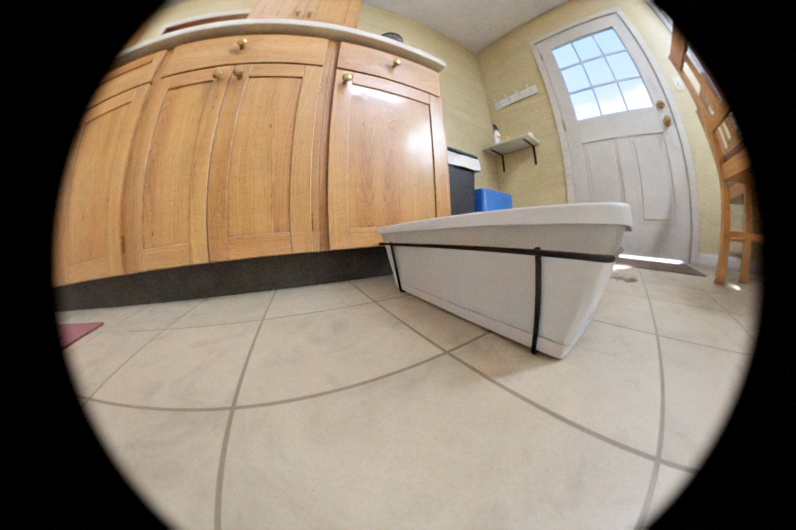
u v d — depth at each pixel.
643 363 0.105
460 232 0.253
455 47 1.370
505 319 0.219
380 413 0.129
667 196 0.534
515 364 0.176
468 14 0.949
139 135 0.153
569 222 0.122
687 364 0.061
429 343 0.239
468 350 0.216
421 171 0.624
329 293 0.482
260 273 0.486
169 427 0.051
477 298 0.256
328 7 0.505
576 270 0.132
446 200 0.679
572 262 0.134
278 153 0.404
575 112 0.959
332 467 0.077
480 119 1.592
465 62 1.452
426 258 0.344
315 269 0.571
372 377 0.175
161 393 0.075
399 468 0.081
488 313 0.243
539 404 0.116
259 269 0.483
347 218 0.516
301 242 0.461
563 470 0.055
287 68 0.349
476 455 0.085
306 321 0.306
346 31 0.373
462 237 0.252
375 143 0.534
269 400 0.125
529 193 1.505
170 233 0.274
